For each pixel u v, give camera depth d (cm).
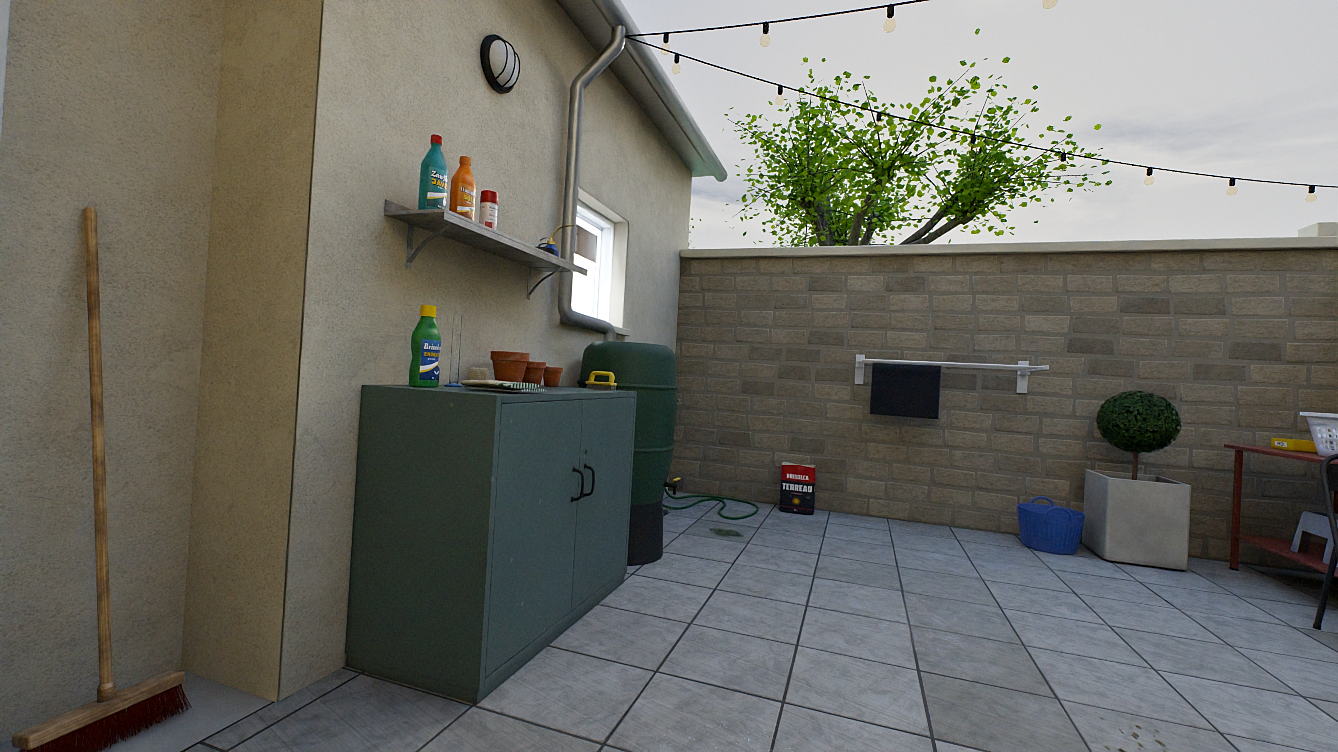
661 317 449.8
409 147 196.6
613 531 250.4
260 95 170.0
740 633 221.3
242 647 165.6
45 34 139.0
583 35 308.6
